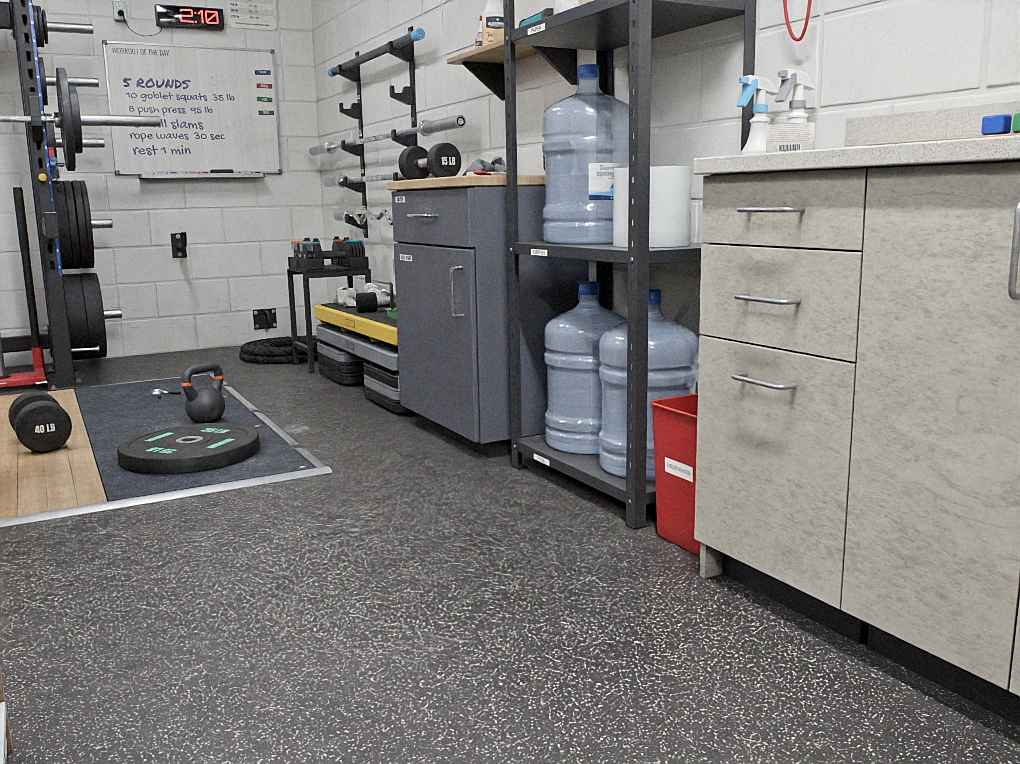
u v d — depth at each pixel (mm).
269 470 2754
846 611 1566
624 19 2215
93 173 4761
